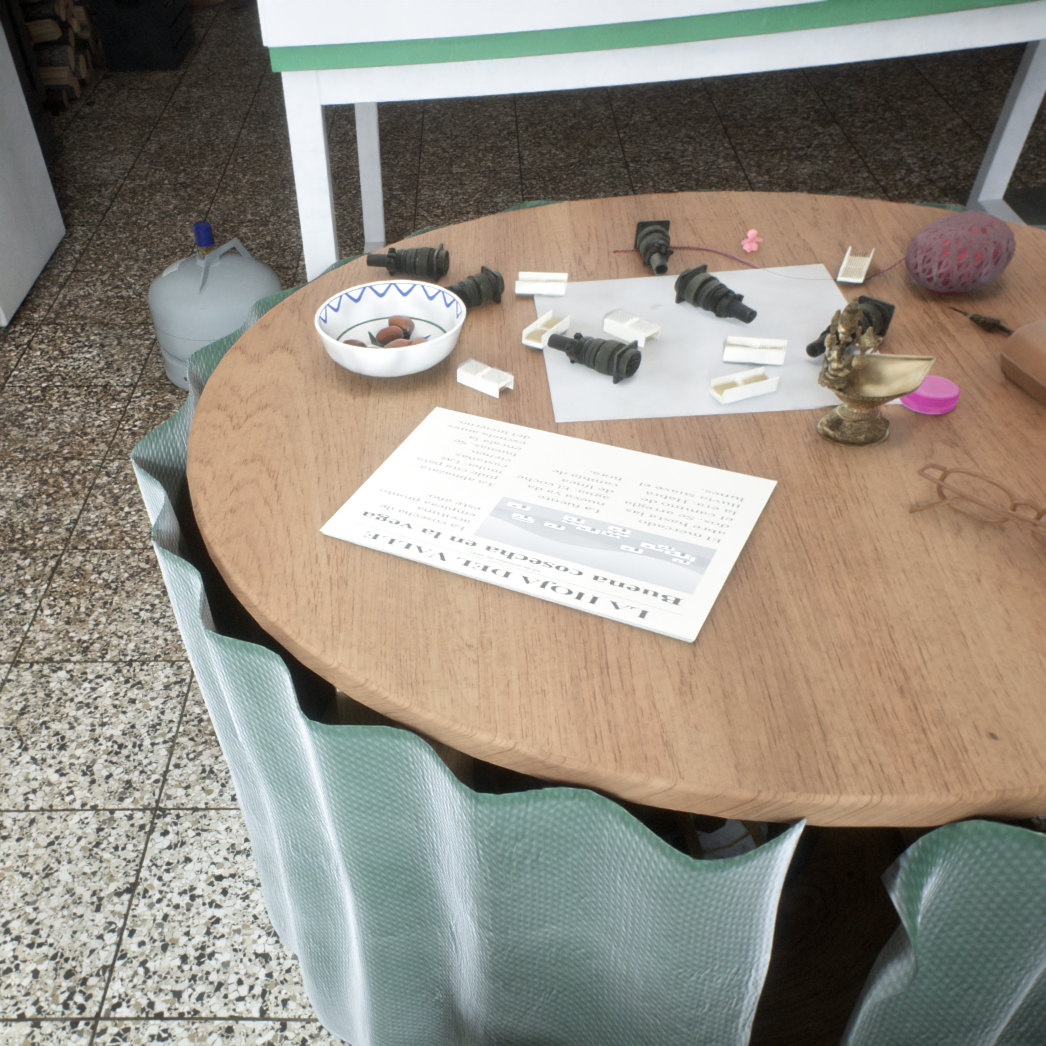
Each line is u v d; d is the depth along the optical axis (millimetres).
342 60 1379
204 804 1585
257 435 982
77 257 3078
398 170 3427
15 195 2770
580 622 768
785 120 3462
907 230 1192
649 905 706
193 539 1133
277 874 1205
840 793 647
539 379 1024
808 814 654
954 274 1046
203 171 3520
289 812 959
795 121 3447
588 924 796
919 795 644
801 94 3611
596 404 979
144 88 4169
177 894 1475
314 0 1332
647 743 682
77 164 3619
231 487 922
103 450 2324
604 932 791
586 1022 904
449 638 764
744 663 729
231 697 862
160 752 1665
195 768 1637
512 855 727
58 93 3982
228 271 2382
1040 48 2230
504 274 1195
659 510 852
